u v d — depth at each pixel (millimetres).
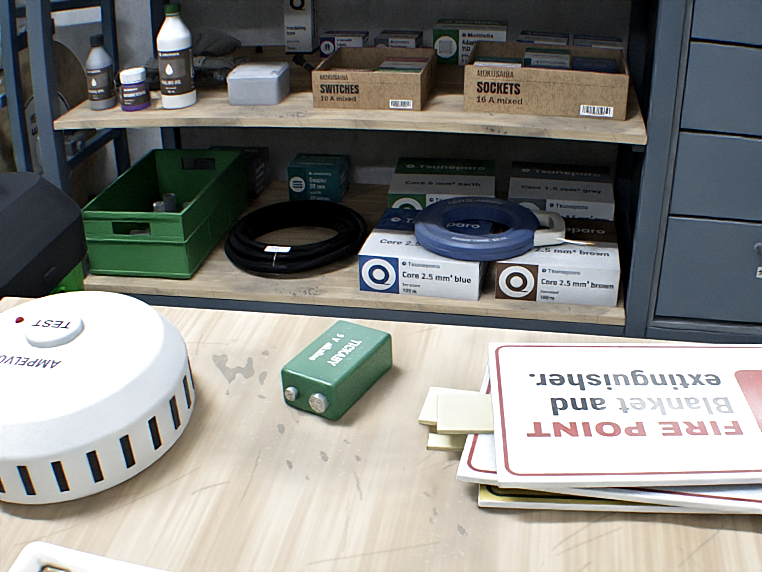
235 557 262
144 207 1935
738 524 284
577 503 284
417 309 1655
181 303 1690
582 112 1502
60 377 276
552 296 1661
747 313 1613
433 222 1690
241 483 292
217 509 280
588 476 279
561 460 286
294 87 1643
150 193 1959
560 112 1505
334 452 309
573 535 278
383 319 1674
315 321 387
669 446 294
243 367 354
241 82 1510
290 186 2039
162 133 2087
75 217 1308
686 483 280
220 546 266
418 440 317
